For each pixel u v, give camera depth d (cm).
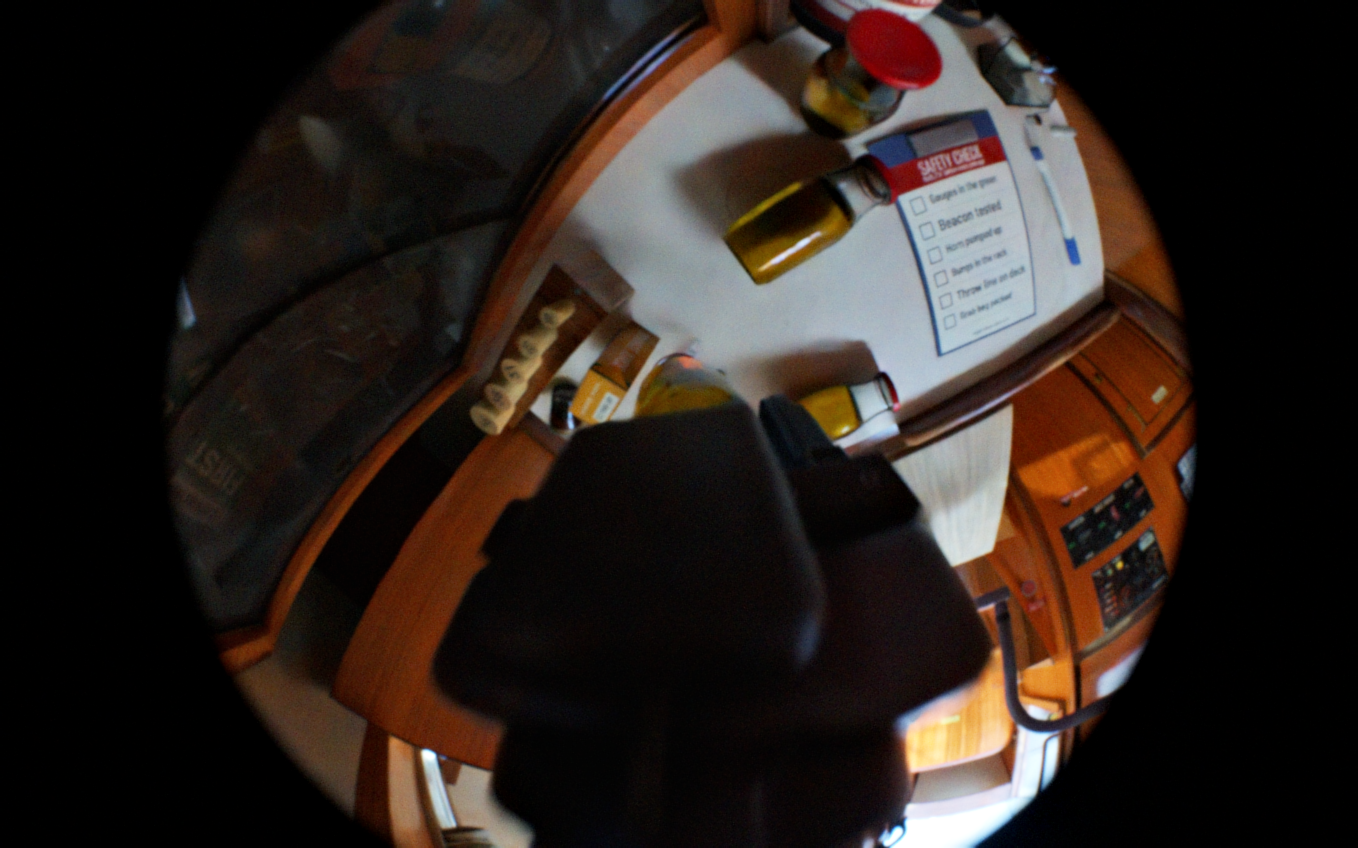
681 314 28.6
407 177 17.3
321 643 12.9
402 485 64.1
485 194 18.2
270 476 10.6
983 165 9.8
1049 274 12.1
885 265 20.2
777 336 27.8
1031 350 18.1
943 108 8.3
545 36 7.5
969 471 30.1
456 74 6.7
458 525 30.5
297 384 15.7
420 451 72.6
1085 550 22.9
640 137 17.6
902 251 18.8
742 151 17.2
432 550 26.4
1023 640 30.6
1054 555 32.6
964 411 23.7
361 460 21.3
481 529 32.6
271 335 12.2
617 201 22.0
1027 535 49.8
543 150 16.5
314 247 8.0
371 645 14.7
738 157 17.6
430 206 18.9
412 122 10.3
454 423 57.6
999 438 25.2
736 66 11.8
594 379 22.9
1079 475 34.3
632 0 6.2
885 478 5.0
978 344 21.0
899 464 32.7
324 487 16.5
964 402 24.0
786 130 15.1
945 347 22.4
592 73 11.6
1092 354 36.7
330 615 21.8
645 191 21.0
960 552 44.2
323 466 17.0
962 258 16.4
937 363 24.2
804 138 15.2
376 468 22.5
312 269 9.7
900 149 12.8
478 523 32.7
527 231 21.0
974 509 34.7
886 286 21.4
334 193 13.0
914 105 9.5
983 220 13.2
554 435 45.5
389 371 27.1
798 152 16.2
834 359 27.7
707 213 21.5
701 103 14.8
